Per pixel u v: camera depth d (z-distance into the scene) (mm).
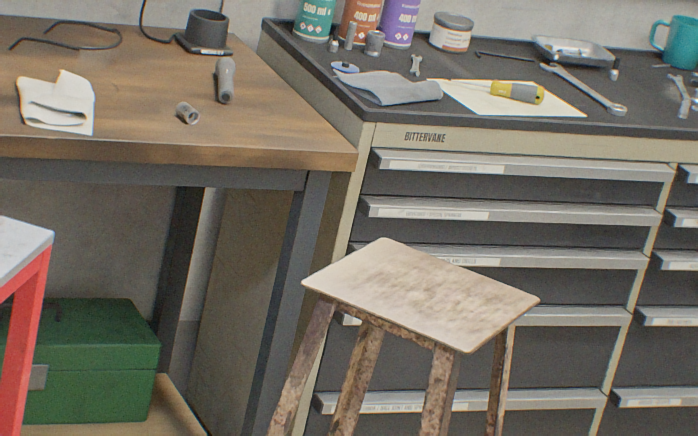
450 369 2632
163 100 2938
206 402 3548
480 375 3325
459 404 3289
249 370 3371
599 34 3727
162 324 3510
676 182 3320
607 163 3224
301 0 3300
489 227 3190
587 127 3178
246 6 3375
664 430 3576
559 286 3312
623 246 3334
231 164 2825
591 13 3696
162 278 3498
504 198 3177
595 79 3494
